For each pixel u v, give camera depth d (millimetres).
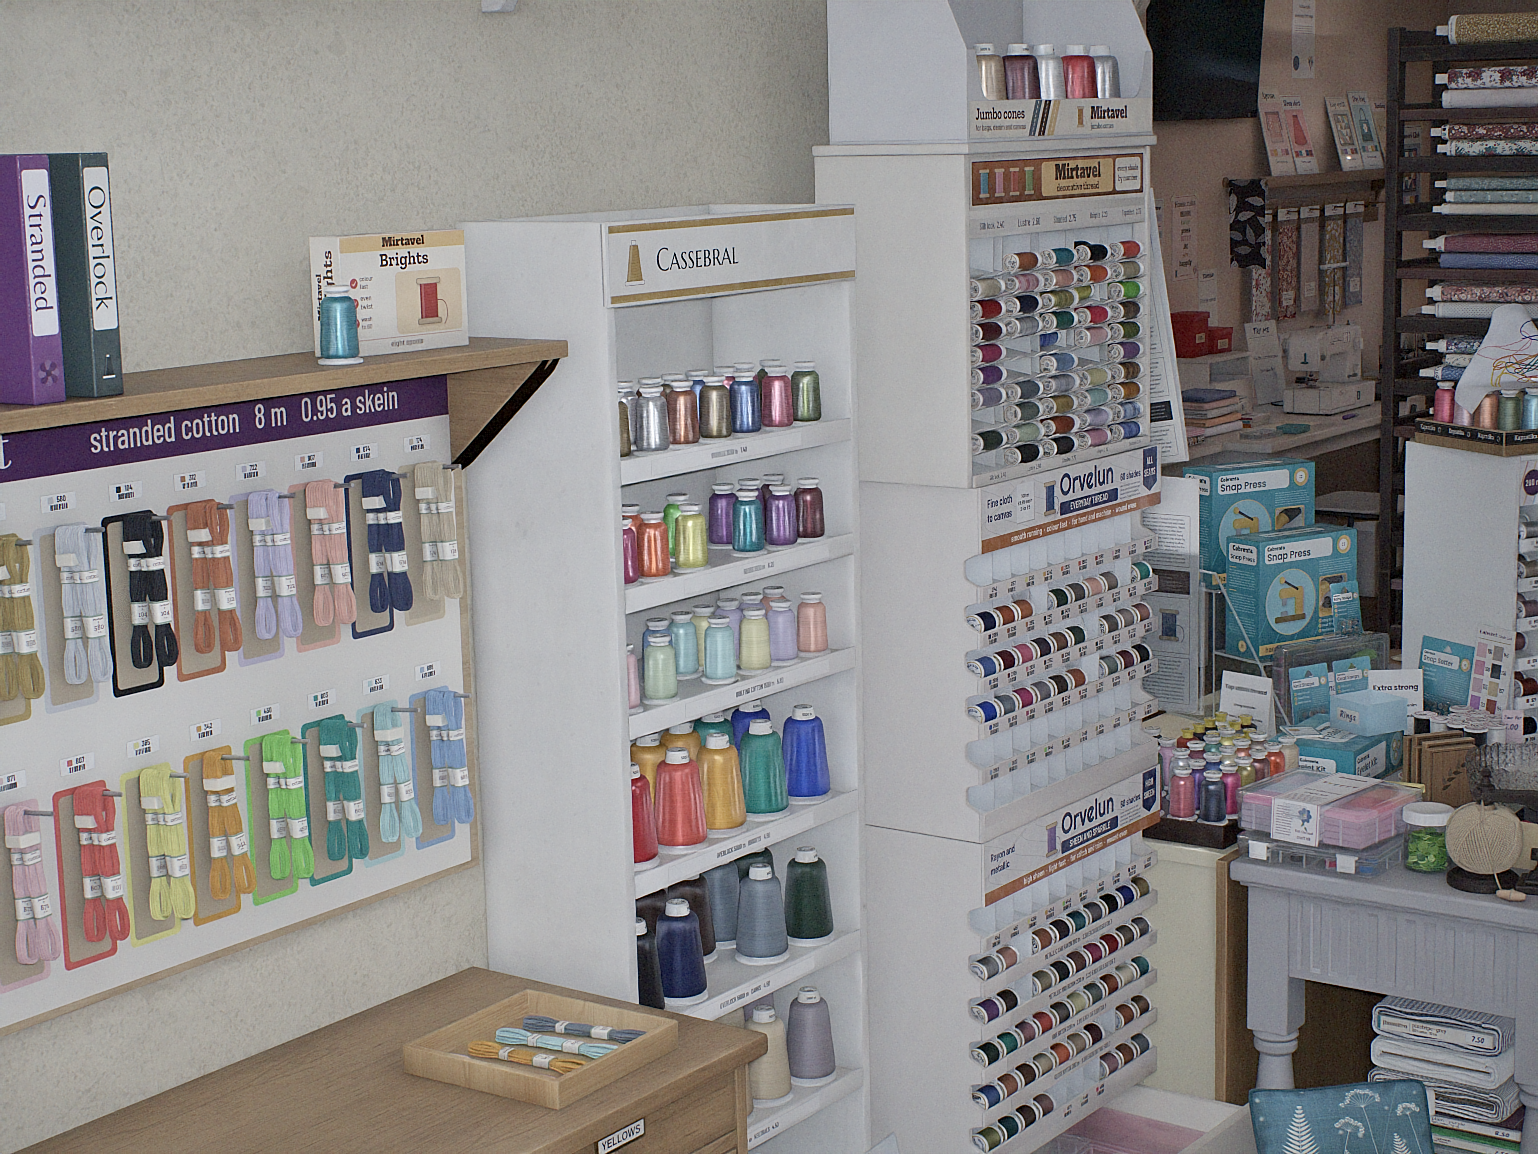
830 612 3182
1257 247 9225
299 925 2709
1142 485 3525
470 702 2896
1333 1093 3512
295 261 2655
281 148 2626
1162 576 3595
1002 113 3164
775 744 3084
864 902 3233
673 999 2990
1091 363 3441
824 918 3192
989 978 3312
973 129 3113
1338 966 3598
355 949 2810
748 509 3018
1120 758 3546
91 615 2397
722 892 3179
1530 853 3564
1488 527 4188
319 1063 2661
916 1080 3382
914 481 3220
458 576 2796
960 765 3265
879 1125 3430
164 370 2499
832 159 3217
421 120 2786
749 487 3116
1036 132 3233
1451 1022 3598
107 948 2502
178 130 2516
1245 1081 3757
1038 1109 3457
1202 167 9116
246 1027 2689
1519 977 3436
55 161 2233
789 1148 3354
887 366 3217
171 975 2572
